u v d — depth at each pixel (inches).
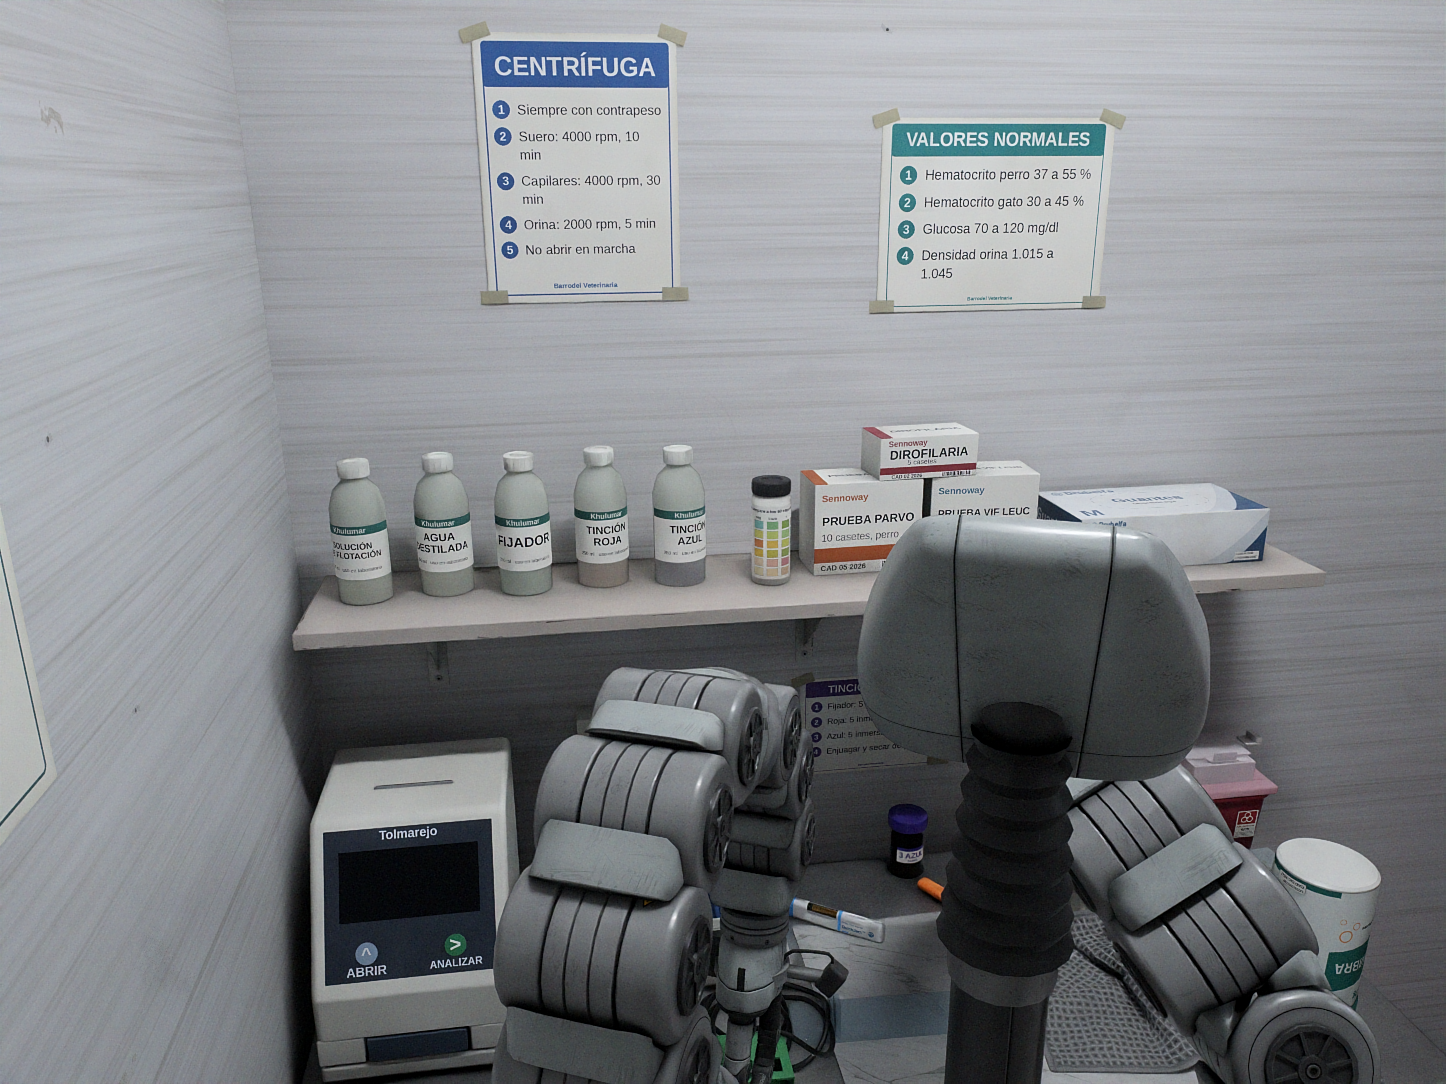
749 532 54.86
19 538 25.44
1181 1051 46.42
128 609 31.58
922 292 52.50
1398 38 52.32
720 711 27.03
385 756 50.73
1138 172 52.38
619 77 47.72
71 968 26.88
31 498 26.12
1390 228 55.11
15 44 26.53
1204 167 52.78
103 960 28.70
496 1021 45.81
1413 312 56.67
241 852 40.99
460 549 49.05
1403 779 65.60
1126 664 19.23
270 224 47.45
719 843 25.66
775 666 57.26
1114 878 29.30
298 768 50.18
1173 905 28.52
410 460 51.32
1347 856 49.09
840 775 59.78
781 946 38.09
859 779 60.03
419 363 50.08
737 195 49.97
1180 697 20.17
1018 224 52.22
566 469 52.54
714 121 48.88
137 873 31.22
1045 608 18.30
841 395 53.47
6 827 24.00
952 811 61.54
